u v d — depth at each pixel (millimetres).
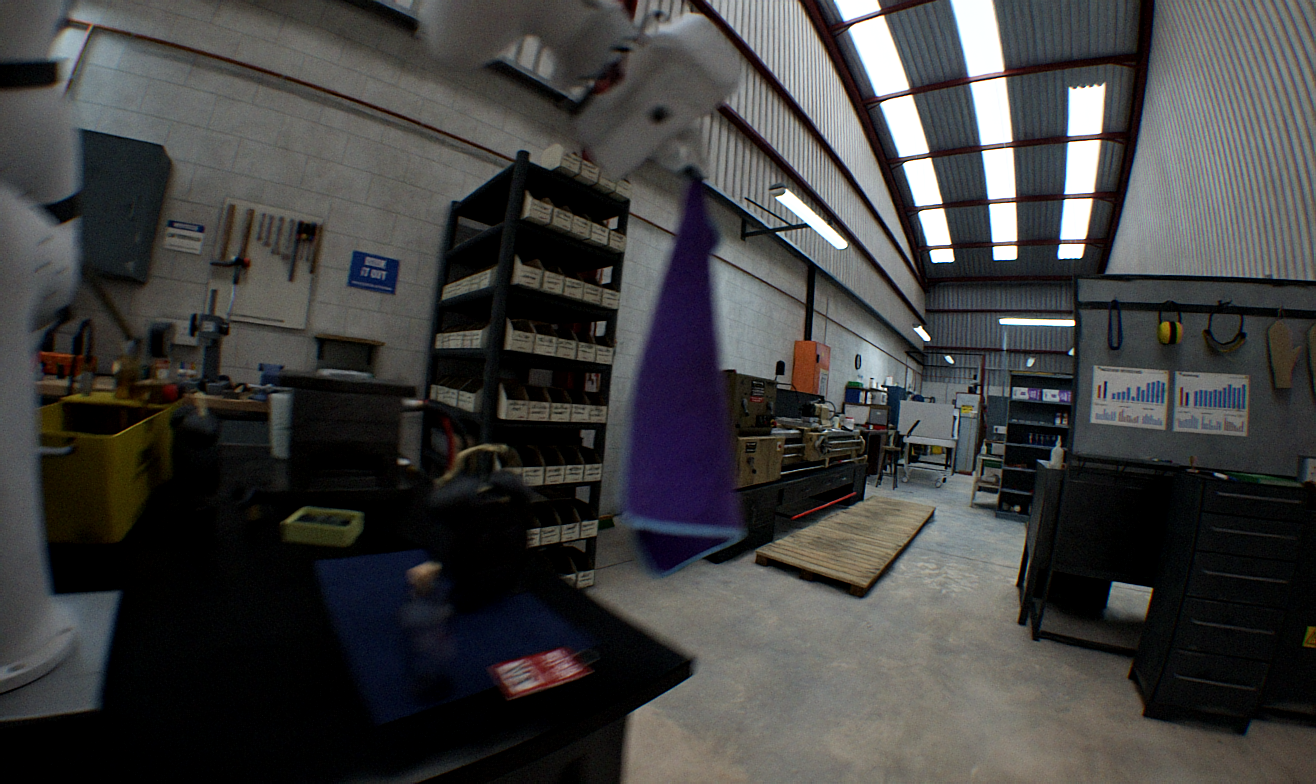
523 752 237
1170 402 1417
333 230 2058
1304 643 587
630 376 3859
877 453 6794
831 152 7014
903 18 6138
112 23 923
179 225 1433
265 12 1517
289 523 441
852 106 8191
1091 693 1204
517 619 401
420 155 2378
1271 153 1804
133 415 482
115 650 165
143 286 1333
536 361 2047
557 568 2318
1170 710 892
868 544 3207
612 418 3734
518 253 2458
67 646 129
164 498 425
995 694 1353
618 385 3762
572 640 379
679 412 351
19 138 98
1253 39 1579
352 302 2185
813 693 1494
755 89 5230
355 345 2217
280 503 549
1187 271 4097
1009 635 1818
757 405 3257
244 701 190
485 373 1874
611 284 2363
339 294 2124
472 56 278
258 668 225
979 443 9269
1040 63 5606
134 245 1162
